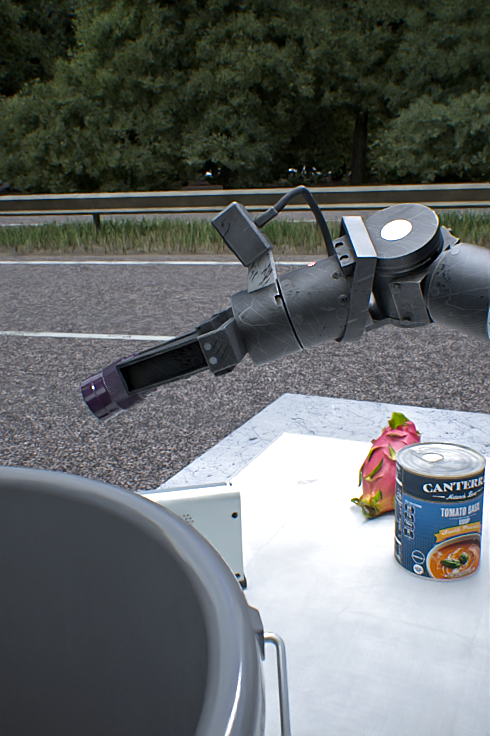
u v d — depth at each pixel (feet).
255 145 80.129
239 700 0.708
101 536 1.171
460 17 80.410
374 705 1.813
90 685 1.217
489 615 2.158
